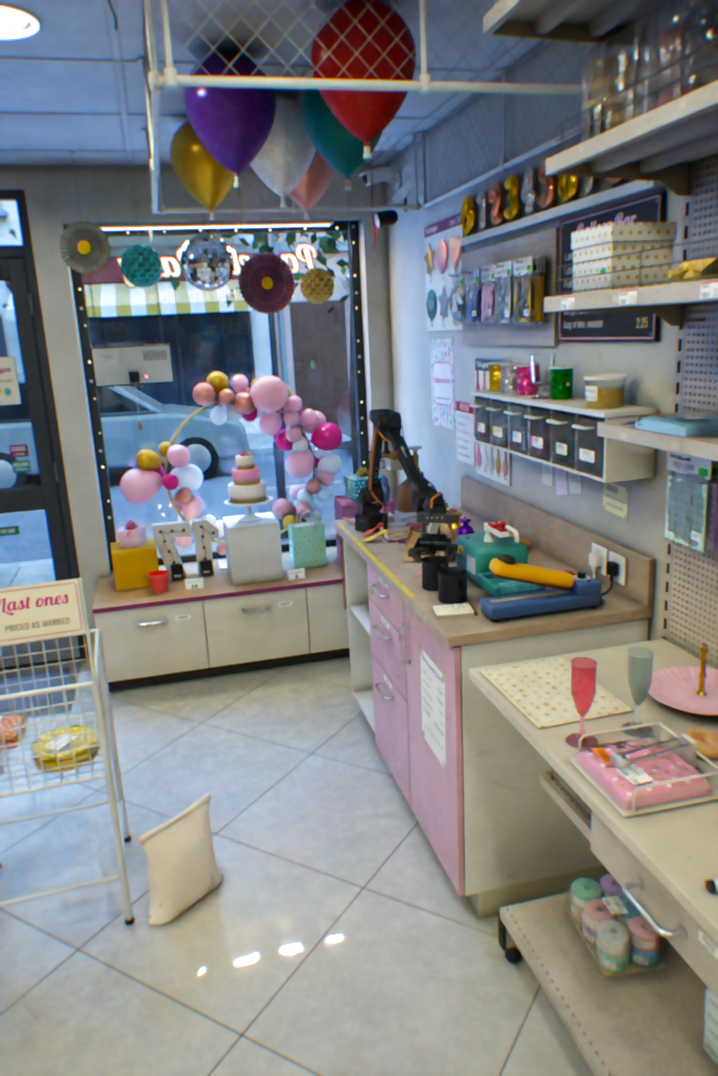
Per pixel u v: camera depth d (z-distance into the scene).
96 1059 1.911
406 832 2.712
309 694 3.783
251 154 2.394
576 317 2.387
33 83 2.543
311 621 4.038
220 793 2.999
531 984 2.065
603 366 2.297
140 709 3.715
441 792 2.319
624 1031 1.722
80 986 2.131
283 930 2.294
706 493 1.686
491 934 2.243
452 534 2.498
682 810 1.321
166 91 2.701
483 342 3.071
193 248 3.585
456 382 3.444
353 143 2.478
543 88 1.816
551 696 1.736
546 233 2.501
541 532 2.753
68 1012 2.050
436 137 3.364
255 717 3.582
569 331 2.436
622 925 1.901
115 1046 1.944
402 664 2.589
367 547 2.920
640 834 1.265
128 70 2.477
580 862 2.344
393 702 2.761
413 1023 1.966
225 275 3.657
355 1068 1.854
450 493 3.670
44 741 2.303
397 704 2.709
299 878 2.510
